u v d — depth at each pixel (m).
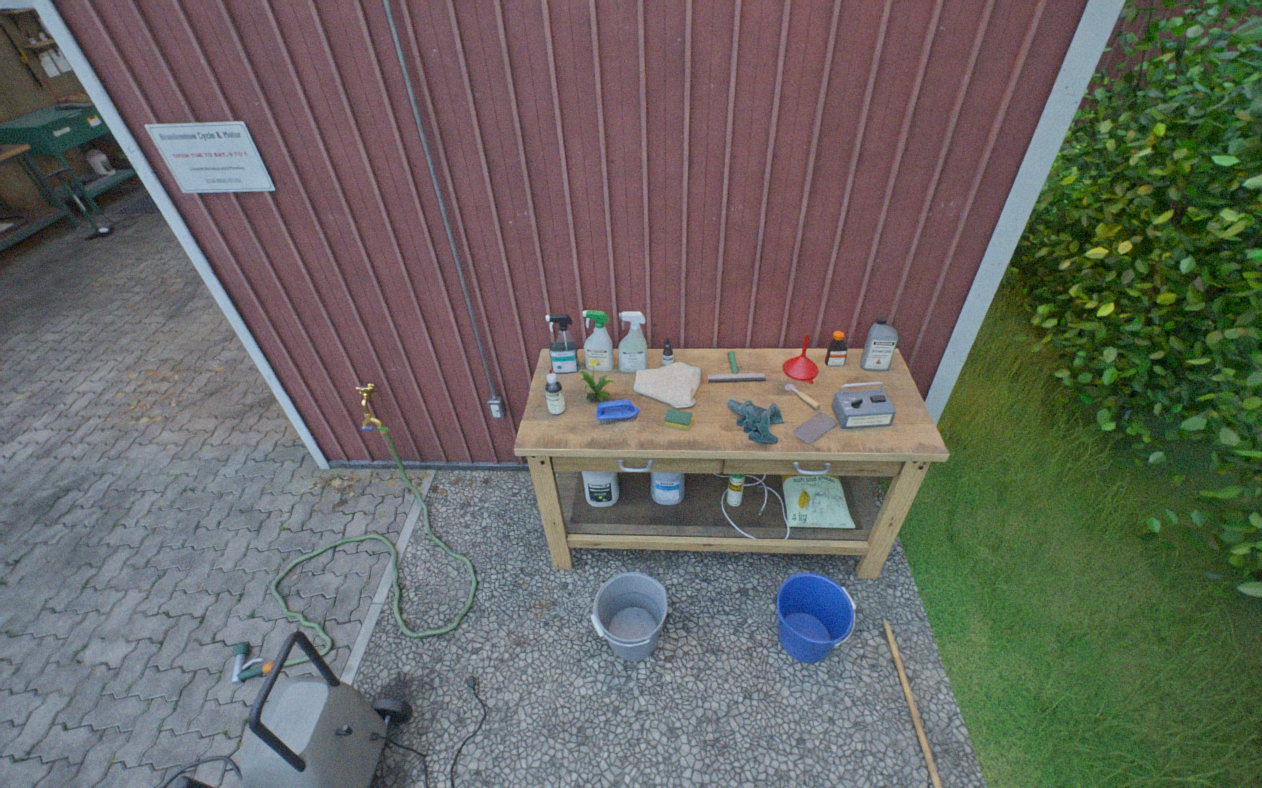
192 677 2.324
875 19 1.638
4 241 5.128
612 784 1.974
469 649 2.353
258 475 3.140
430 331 2.494
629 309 2.352
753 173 1.951
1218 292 2.594
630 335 2.441
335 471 3.125
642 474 2.696
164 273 4.967
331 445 3.049
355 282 2.347
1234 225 2.024
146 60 1.831
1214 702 2.071
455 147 1.955
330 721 1.713
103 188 6.060
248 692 2.264
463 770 2.028
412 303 2.400
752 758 2.011
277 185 2.087
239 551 2.766
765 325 2.364
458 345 2.537
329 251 2.238
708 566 2.581
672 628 2.375
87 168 6.557
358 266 2.296
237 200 2.123
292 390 2.789
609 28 1.693
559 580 2.568
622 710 2.150
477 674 2.278
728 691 2.181
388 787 2.001
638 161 1.948
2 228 5.308
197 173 2.055
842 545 2.360
